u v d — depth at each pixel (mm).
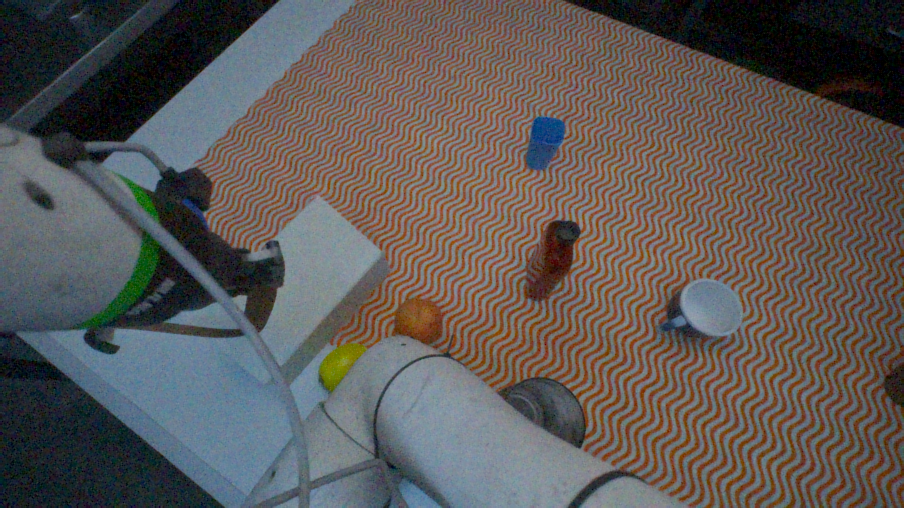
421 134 850
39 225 169
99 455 1348
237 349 569
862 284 708
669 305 661
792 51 1686
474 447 278
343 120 868
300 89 903
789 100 866
